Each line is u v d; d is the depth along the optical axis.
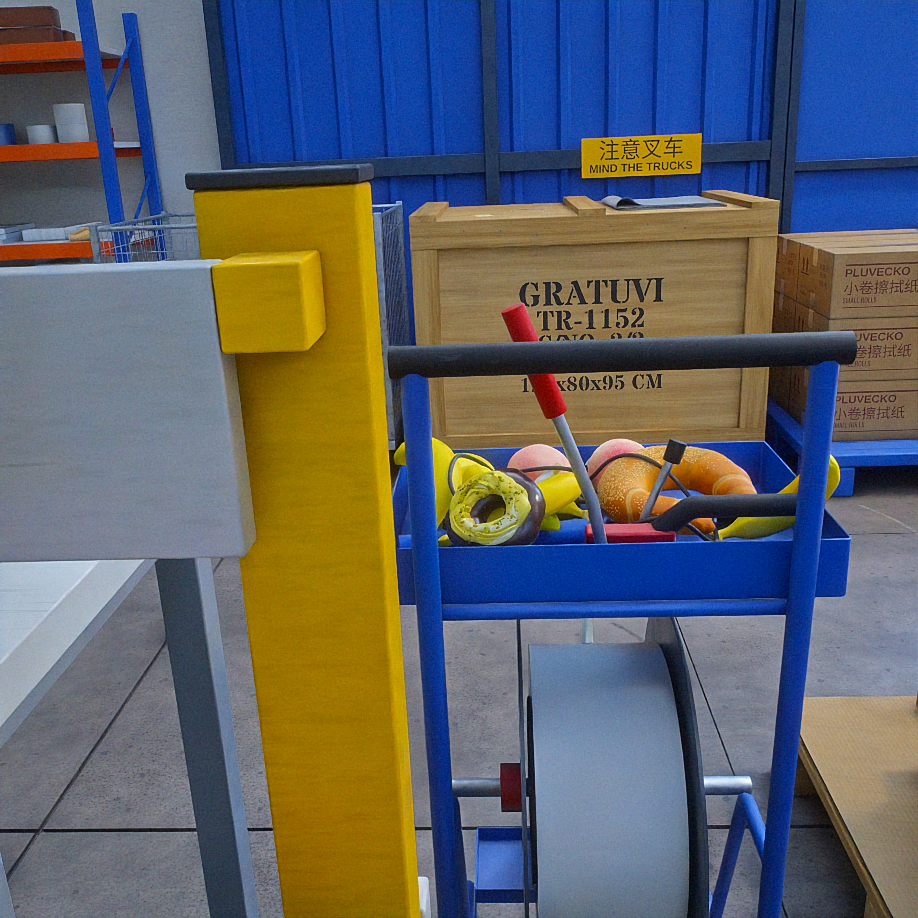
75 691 2.190
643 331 3.219
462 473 1.097
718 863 1.585
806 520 0.822
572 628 2.374
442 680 0.902
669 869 0.953
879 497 3.129
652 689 1.023
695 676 2.138
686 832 0.950
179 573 1.083
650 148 3.989
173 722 2.052
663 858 0.951
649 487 1.031
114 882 1.603
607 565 0.883
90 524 0.455
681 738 1.011
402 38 3.941
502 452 1.171
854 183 4.027
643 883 0.959
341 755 0.548
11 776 1.894
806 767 1.613
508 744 1.925
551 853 0.958
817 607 2.423
